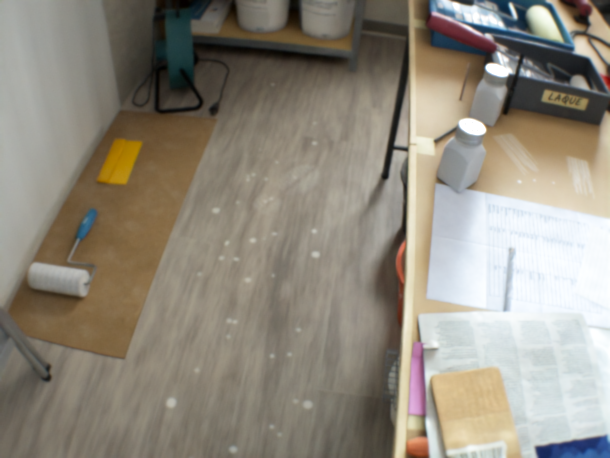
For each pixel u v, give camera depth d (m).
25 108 1.505
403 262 1.506
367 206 1.906
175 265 1.684
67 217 1.788
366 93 2.391
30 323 1.487
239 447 1.297
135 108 2.238
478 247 0.718
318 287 1.658
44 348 1.440
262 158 2.050
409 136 0.885
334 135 2.169
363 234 1.816
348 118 2.253
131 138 2.093
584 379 0.563
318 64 2.540
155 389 1.391
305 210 1.877
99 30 1.890
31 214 1.646
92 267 1.650
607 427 0.512
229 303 1.600
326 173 2.011
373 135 2.184
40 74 1.551
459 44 1.081
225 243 1.757
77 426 1.289
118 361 1.439
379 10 2.682
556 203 0.788
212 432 1.320
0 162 1.419
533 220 0.759
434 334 0.613
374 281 1.685
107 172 1.932
